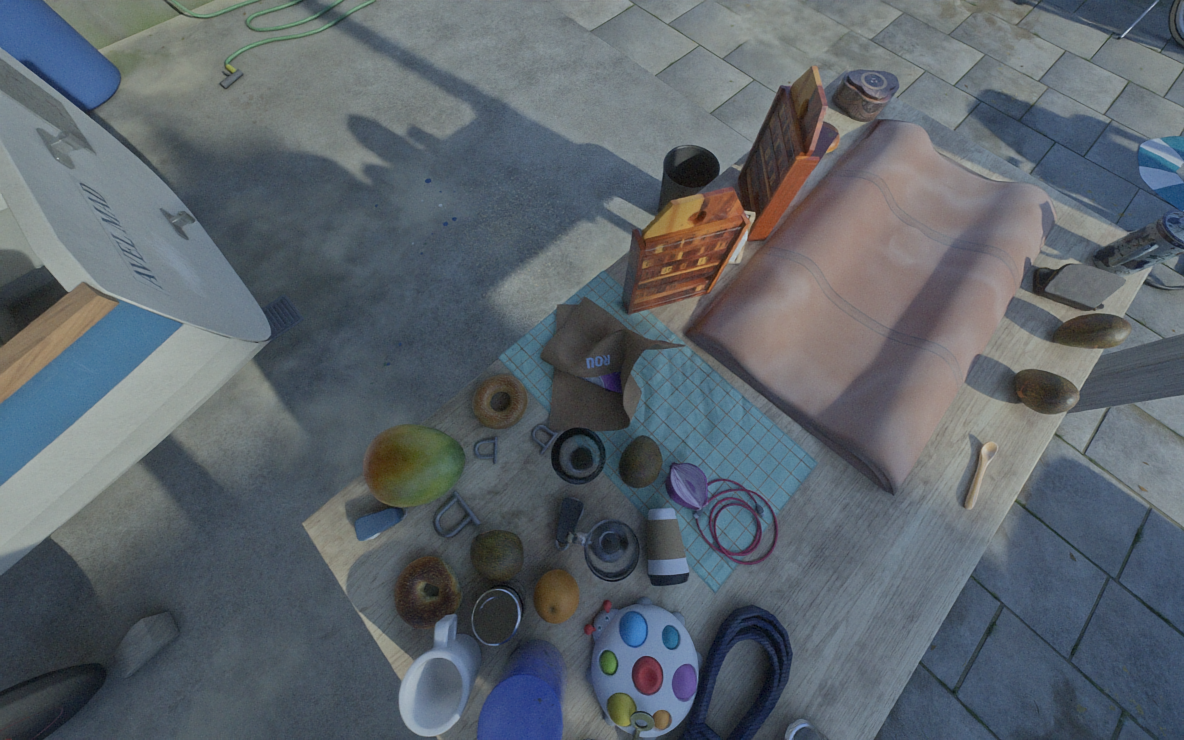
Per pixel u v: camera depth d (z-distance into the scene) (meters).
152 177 1.196
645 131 2.017
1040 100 2.139
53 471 0.706
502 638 0.529
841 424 0.694
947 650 1.226
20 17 1.717
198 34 2.250
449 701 0.531
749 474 0.683
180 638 1.212
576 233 1.781
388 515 0.631
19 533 0.741
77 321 0.592
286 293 1.651
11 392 0.575
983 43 2.310
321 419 1.461
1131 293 0.826
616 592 0.617
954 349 0.720
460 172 1.902
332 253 1.725
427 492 0.586
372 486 0.575
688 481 0.635
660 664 0.554
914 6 2.432
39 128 0.822
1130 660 1.222
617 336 0.704
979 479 0.677
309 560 1.293
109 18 2.146
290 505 1.353
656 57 2.228
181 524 1.327
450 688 0.560
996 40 2.321
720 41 2.286
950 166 0.938
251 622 1.229
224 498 1.359
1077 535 1.350
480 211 1.819
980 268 0.787
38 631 1.214
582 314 0.772
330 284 1.669
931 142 0.946
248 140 1.960
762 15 2.379
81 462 0.739
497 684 0.472
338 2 2.359
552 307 1.643
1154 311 1.672
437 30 2.290
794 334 0.756
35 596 1.247
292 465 1.401
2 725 0.922
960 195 0.894
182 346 0.767
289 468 1.397
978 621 1.255
